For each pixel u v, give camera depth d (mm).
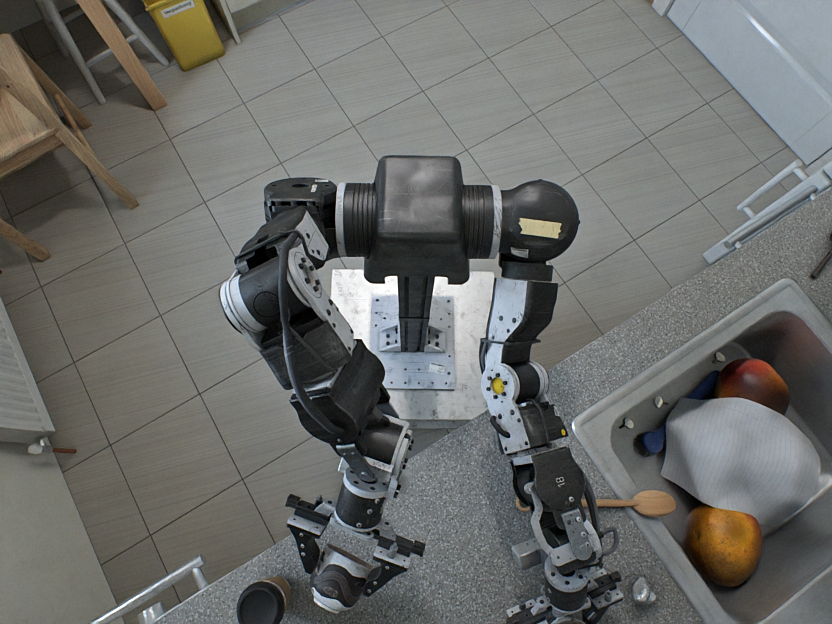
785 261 964
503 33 2238
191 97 2125
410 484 844
